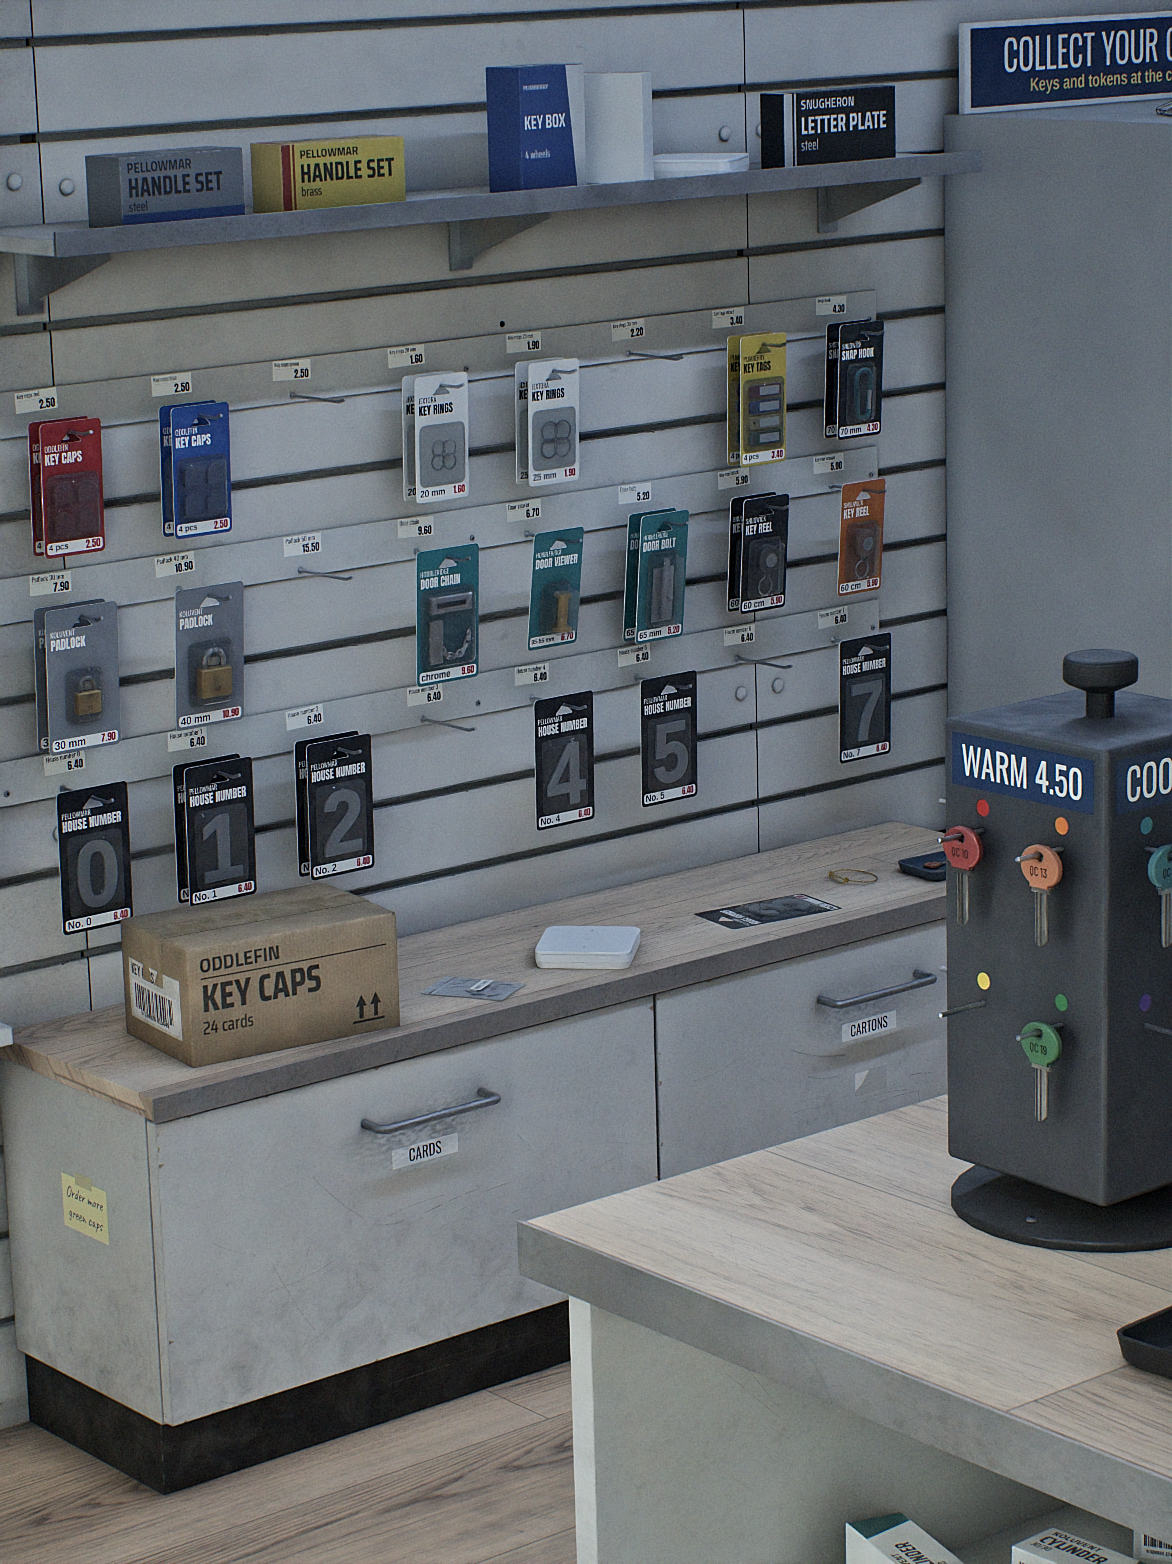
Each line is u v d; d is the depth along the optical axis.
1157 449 4.653
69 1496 4.059
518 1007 4.200
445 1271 4.202
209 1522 3.983
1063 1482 1.839
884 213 4.807
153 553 4.186
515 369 4.418
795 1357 1.984
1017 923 2.091
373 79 4.273
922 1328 1.982
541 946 4.357
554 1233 2.139
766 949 4.428
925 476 4.927
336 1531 3.952
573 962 4.334
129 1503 4.036
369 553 4.370
